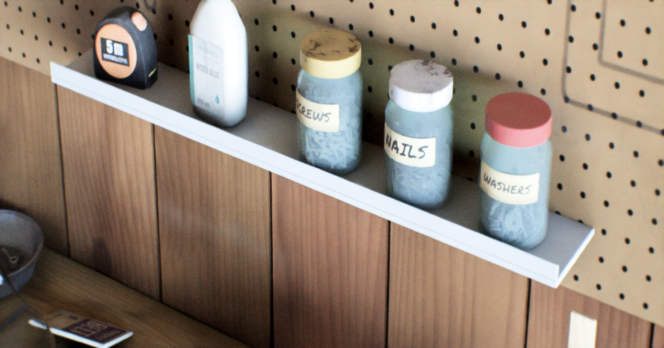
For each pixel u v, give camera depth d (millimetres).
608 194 1357
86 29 1705
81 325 1759
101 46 1592
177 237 1772
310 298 1672
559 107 1357
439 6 1399
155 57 1603
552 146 1376
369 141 1507
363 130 1507
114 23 1577
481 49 1387
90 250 1879
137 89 1598
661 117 1297
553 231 1373
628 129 1321
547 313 1478
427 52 1425
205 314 1788
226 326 1773
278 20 1525
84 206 1857
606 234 1373
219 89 1508
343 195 1425
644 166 1324
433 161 1375
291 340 1713
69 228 1890
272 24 1532
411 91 1354
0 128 1905
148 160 1756
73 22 1714
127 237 1827
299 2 1500
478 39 1385
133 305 1821
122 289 1848
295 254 1662
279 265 1684
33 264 1846
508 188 1317
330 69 1405
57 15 1727
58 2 1718
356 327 1644
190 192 1732
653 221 1338
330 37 1443
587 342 1309
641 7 1273
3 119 1895
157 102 1575
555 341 1484
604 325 1441
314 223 1629
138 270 1836
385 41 1451
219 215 1715
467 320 1544
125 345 1756
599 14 1300
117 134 1774
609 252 1378
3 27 1793
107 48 1590
